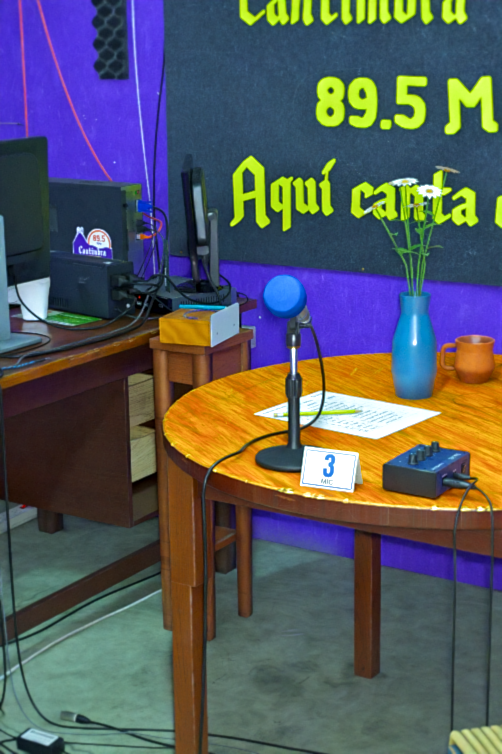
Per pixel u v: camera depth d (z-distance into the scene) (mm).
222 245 4038
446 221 3649
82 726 3123
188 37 3954
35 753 2996
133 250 3905
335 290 3898
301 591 3830
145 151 4145
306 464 2313
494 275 3609
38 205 3408
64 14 4199
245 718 3147
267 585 3874
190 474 2474
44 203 3465
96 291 3593
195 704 2705
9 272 3389
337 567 3992
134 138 4156
